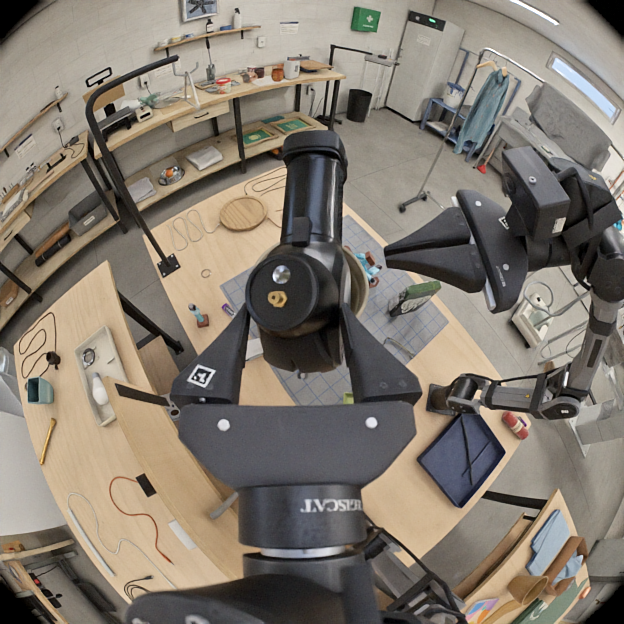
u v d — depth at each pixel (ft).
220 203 2.948
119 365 1.989
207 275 2.528
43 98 2.064
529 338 5.325
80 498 1.394
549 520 1.561
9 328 4.394
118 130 4.011
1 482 1.023
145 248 5.902
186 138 6.723
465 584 1.724
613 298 0.460
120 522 1.407
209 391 0.462
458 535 3.637
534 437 4.592
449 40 5.607
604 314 0.543
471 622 0.935
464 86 7.662
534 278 6.698
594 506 3.169
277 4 3.797
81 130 3.875
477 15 3.883
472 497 1.787
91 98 0.769
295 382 2.179
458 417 2.053
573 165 0.436
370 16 5.001
